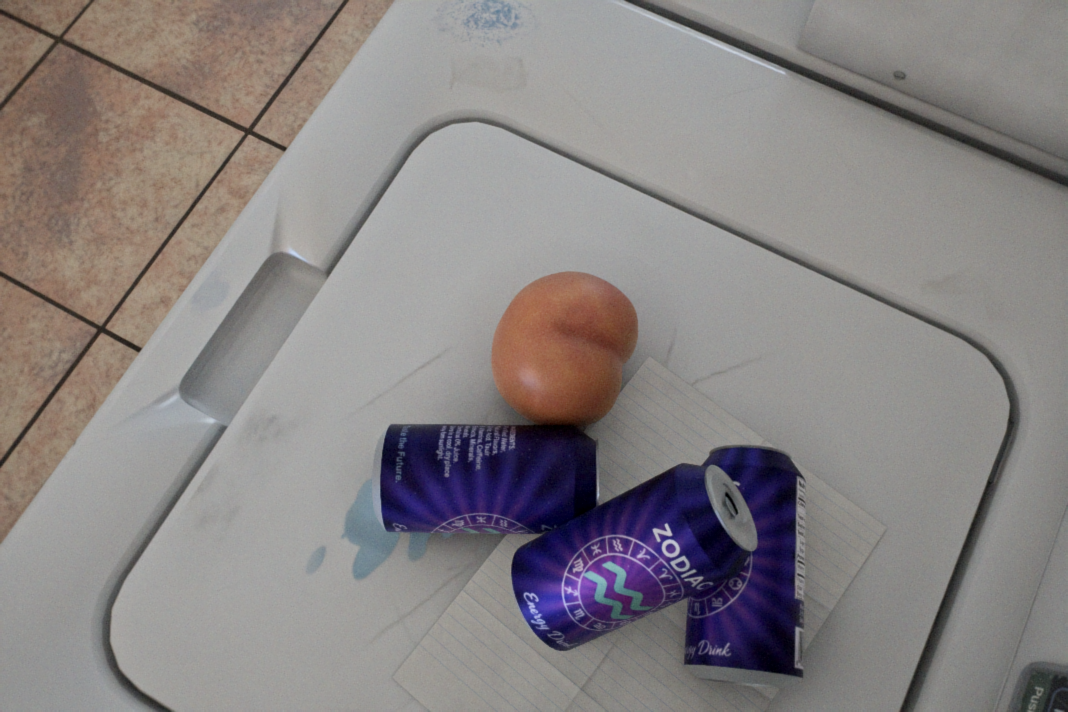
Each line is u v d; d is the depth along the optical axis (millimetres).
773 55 648
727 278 576
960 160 604
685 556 422
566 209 595
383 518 482
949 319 567
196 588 517
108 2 1795
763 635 446
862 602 509
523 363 489
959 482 531
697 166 605
